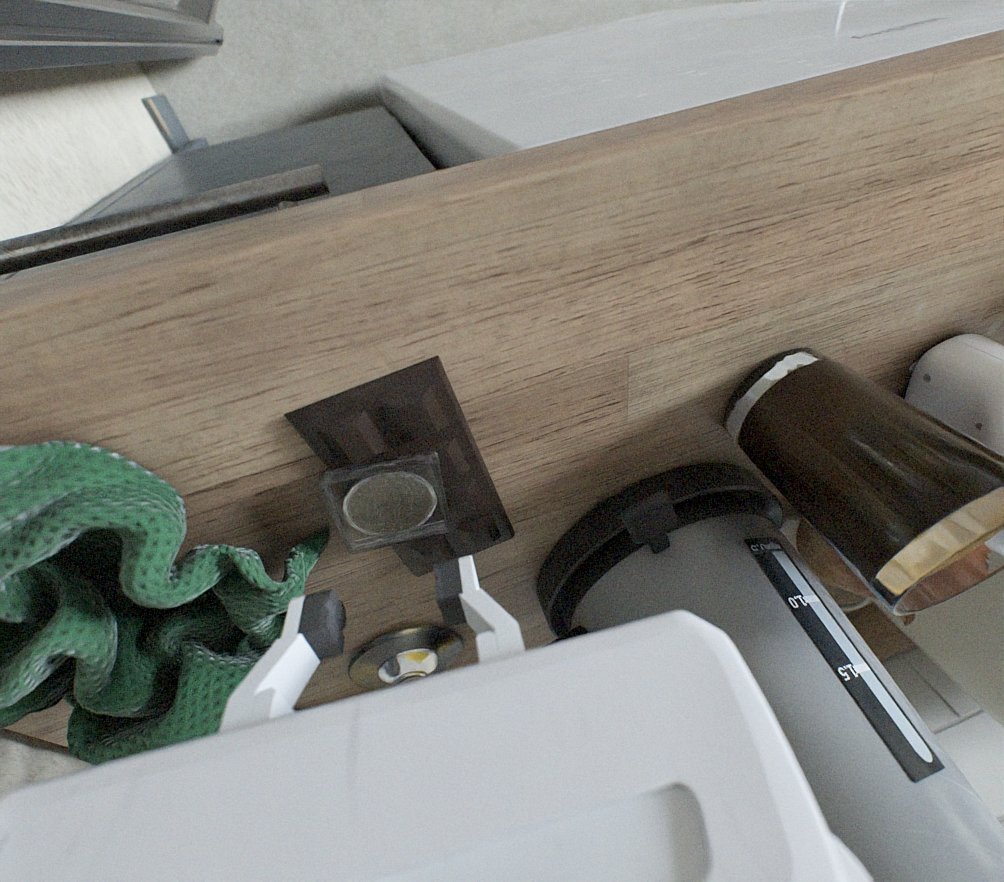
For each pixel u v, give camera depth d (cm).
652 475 27.2
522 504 25.3
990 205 21.5
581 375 20.6
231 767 11.0
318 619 15.2
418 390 18.0
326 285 14.9
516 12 81.5
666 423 24.5
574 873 9.1
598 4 84.2
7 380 13.9
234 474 18.4
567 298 17.9
